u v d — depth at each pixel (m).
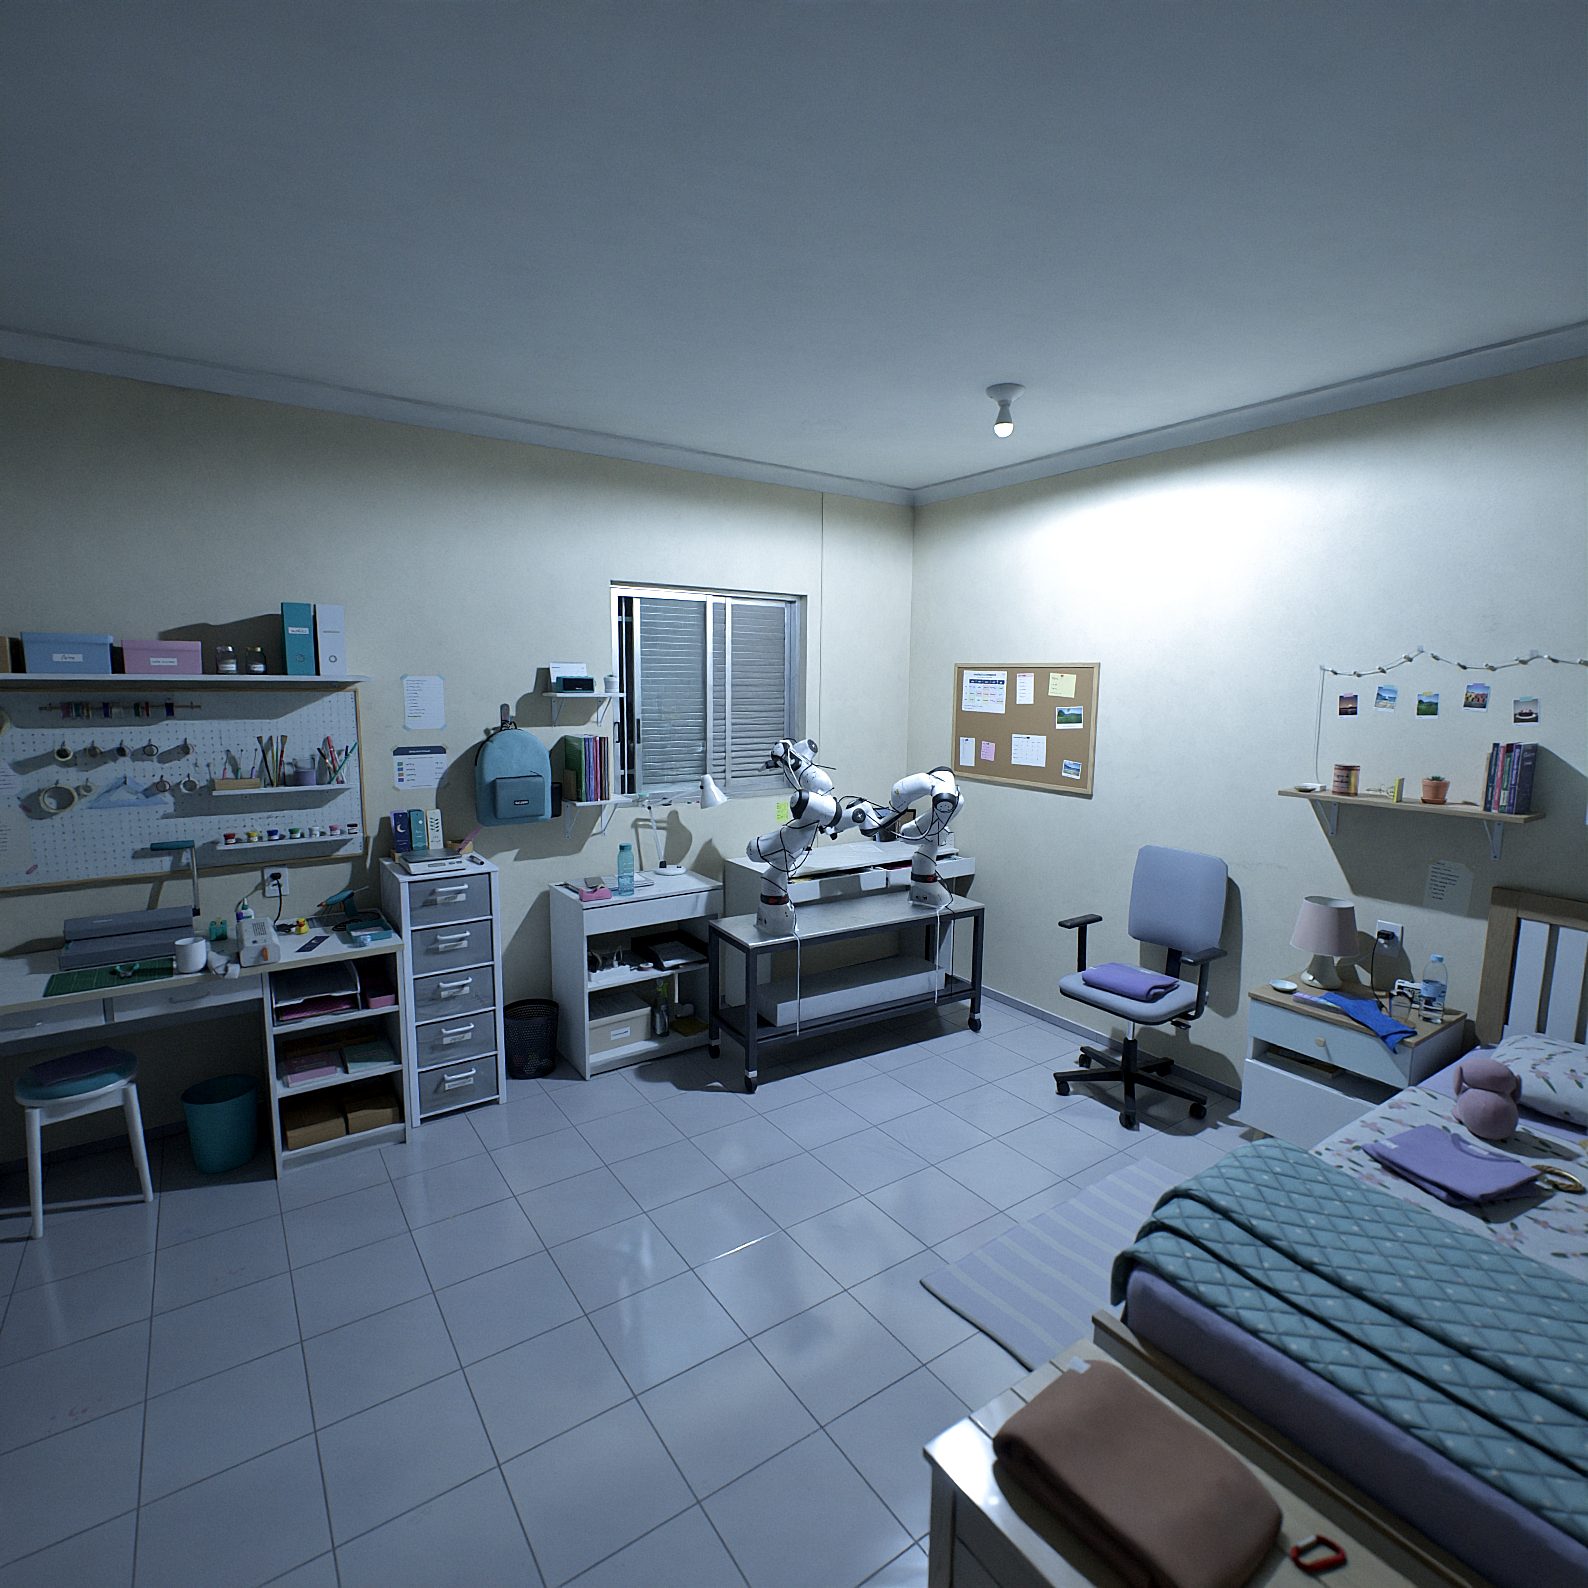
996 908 4.471
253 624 3.080
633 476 3.825
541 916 3.820
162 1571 1.612
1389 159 1.673
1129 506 3.685
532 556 3.613
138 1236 2.560
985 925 4.543
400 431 3.276
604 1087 3.514
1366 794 2.970
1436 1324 1.465
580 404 3.263
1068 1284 2.396
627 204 1.867
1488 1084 2.132
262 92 1.518
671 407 3.287
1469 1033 2.806
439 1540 1.676
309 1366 2.090
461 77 1.473
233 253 2.108
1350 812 3.054
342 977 3.075
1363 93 1.487
